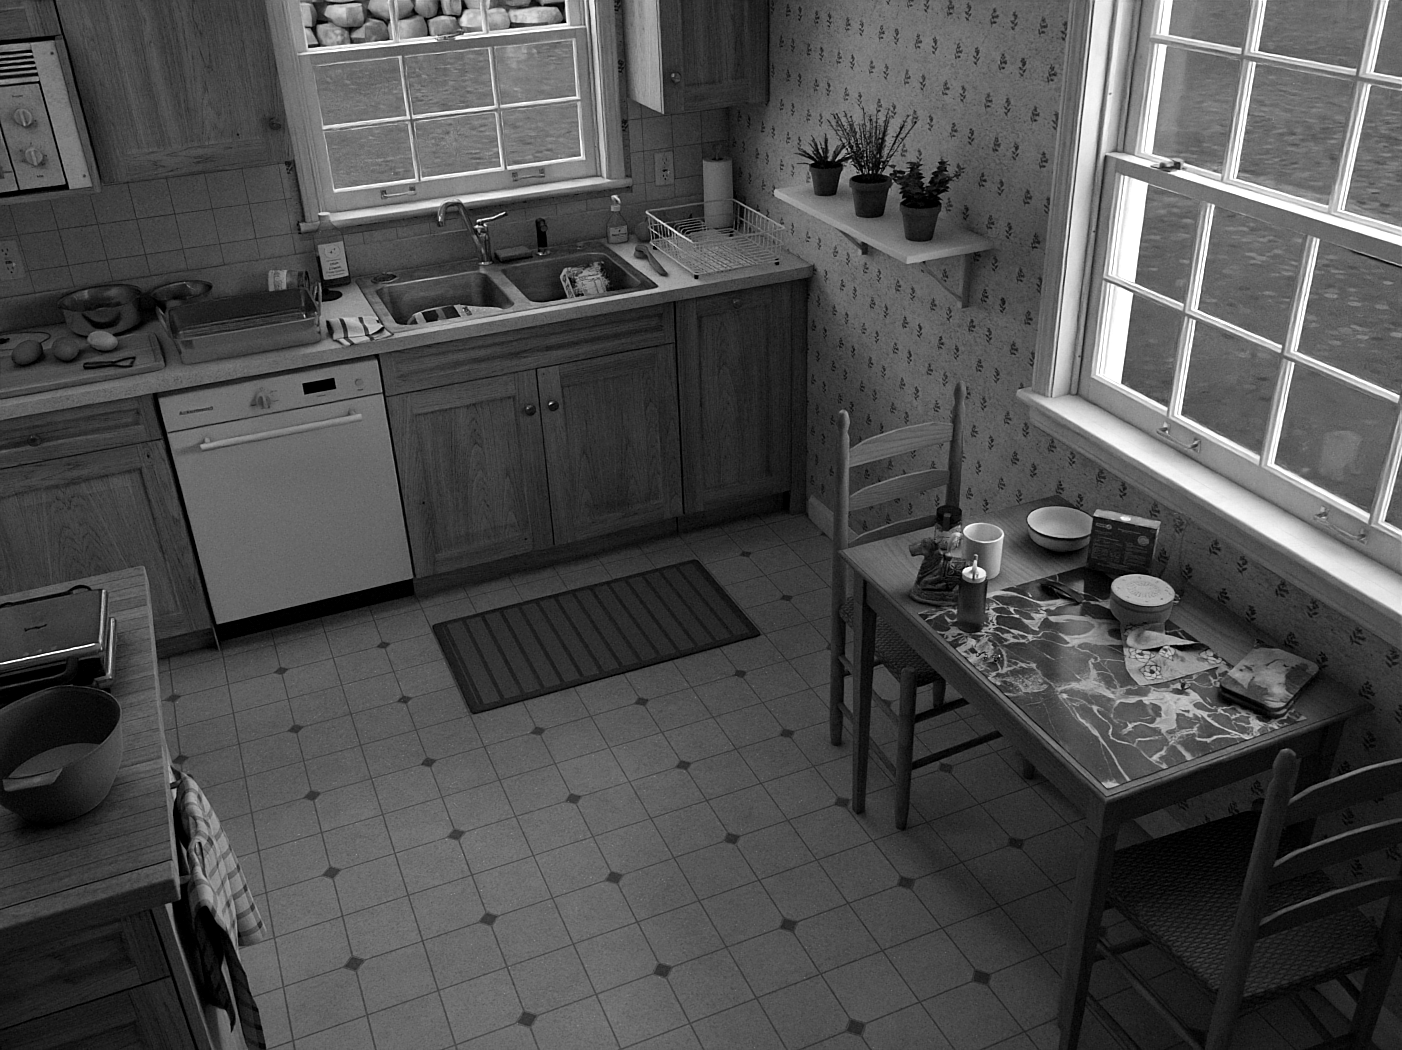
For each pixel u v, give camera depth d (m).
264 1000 2.744
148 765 2.011
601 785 3.312
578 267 4.146
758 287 4.071
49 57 3.206
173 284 3.914
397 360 3.707
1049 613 2.605
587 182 4.327
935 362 3.534
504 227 4.265
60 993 1.833
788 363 4.241
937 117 3.265
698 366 4.111
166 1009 1.918
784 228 4.017
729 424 4.256
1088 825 2.230
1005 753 3.366
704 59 3.962
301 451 3.699
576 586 4.170
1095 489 3.005
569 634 3.913
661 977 2.760
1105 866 2.251
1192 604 2.618
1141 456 2.794
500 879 3.032
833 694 3.333
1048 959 2.765
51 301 3.817
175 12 3.345
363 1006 2.721
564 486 4.108
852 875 3.002
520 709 3.607
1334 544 2.442
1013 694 2.375
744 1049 2.592
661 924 2.891
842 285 3.932
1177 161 2.637
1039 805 3.188
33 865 1.825
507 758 3.421
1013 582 2.715
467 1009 2.704
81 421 3.439
